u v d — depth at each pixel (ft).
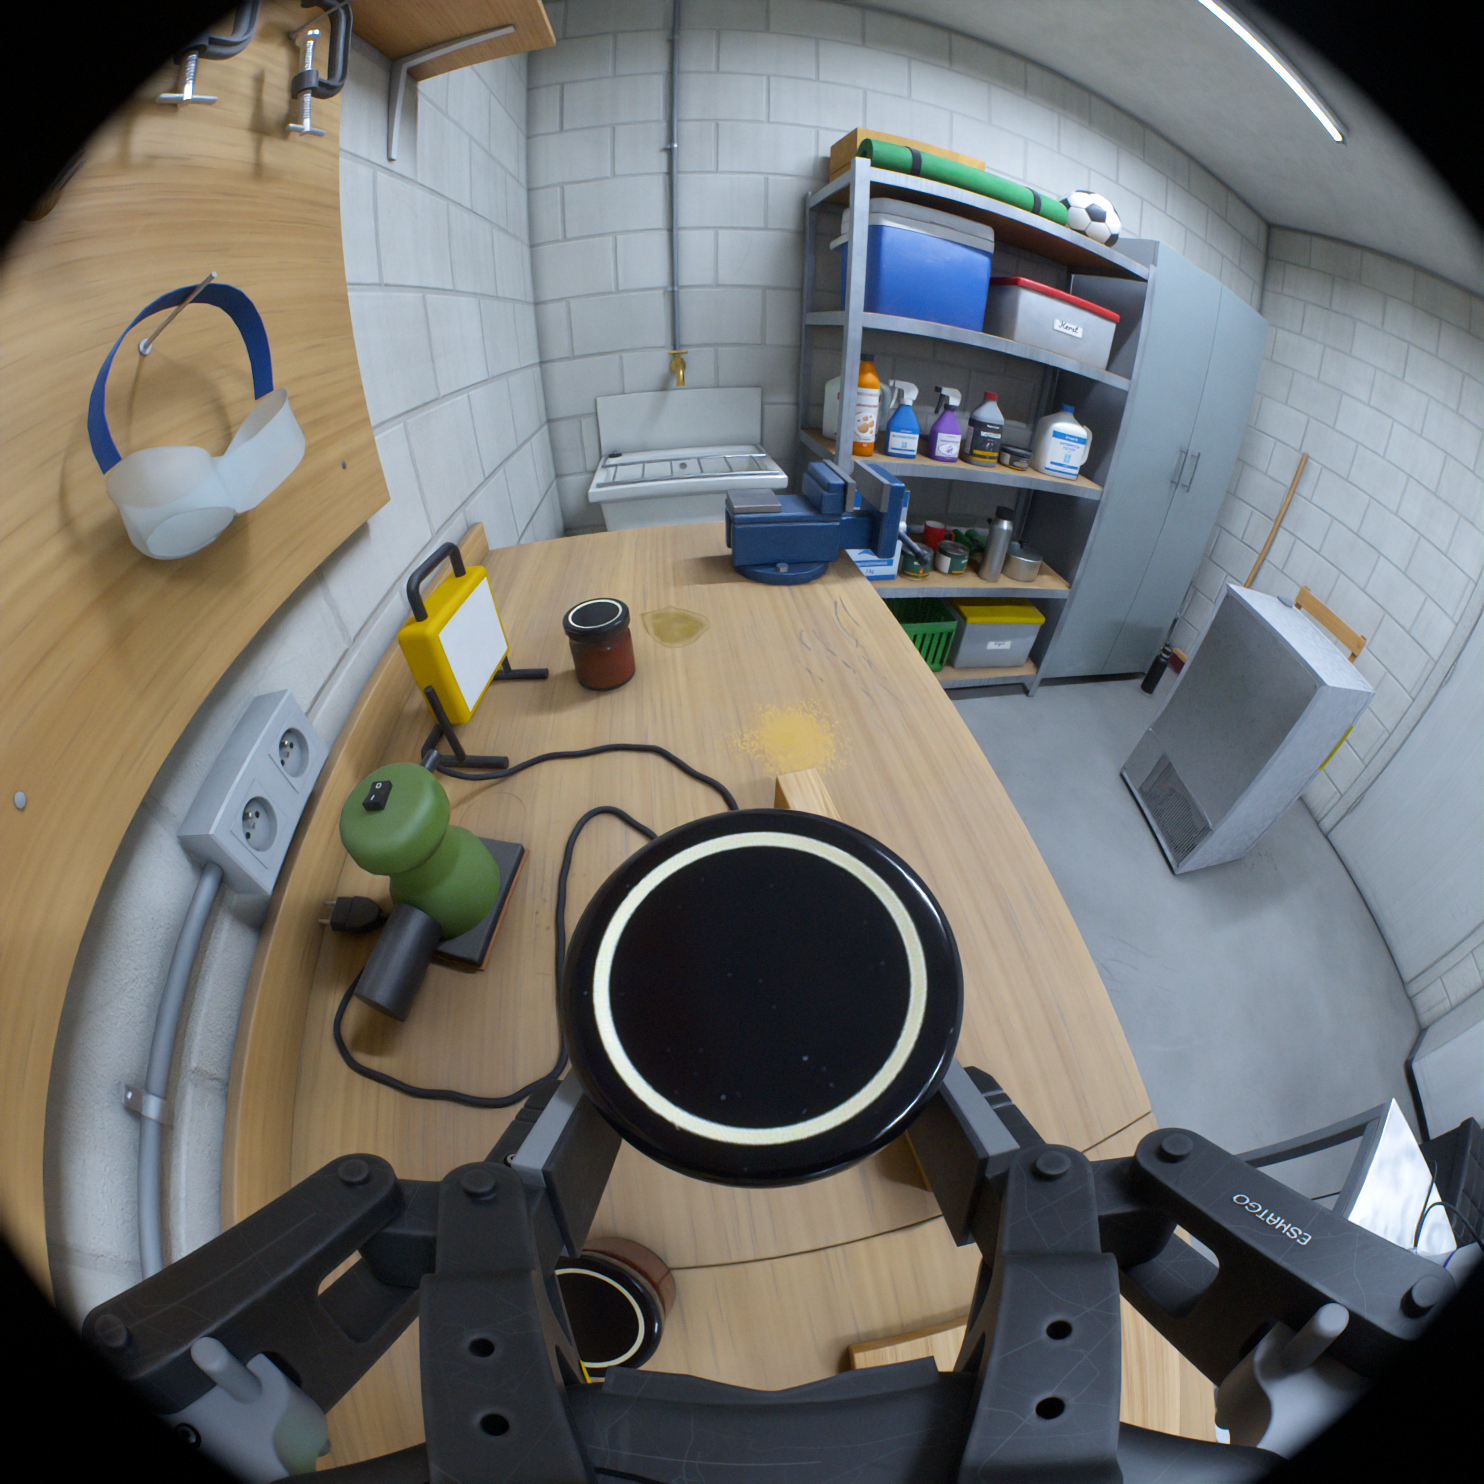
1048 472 4.349
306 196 0.485
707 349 4.245
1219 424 3.737
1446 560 1.781
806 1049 0.235
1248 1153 1.174
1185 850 4.184
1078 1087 0.849
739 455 4.565
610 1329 0.394
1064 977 1.051
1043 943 1.123
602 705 1.749
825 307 4.031
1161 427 3.854
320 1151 0.657
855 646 2.012
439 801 0.961
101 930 0.367
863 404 3.718
